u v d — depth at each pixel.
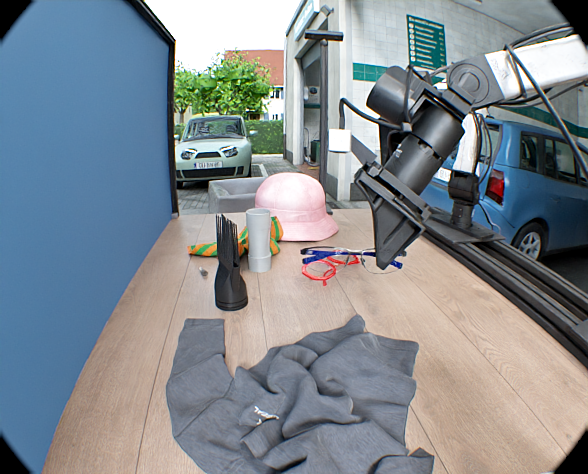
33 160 0.253
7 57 0.161
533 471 0.172
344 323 0.477
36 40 0.201
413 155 0.341
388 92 0.338
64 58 0.276
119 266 0.531
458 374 0.347
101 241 0.455
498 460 0.206
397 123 0.355
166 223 0.925
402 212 0.350
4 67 0.162
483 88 0.271
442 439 0.254
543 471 0.165
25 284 0.238
